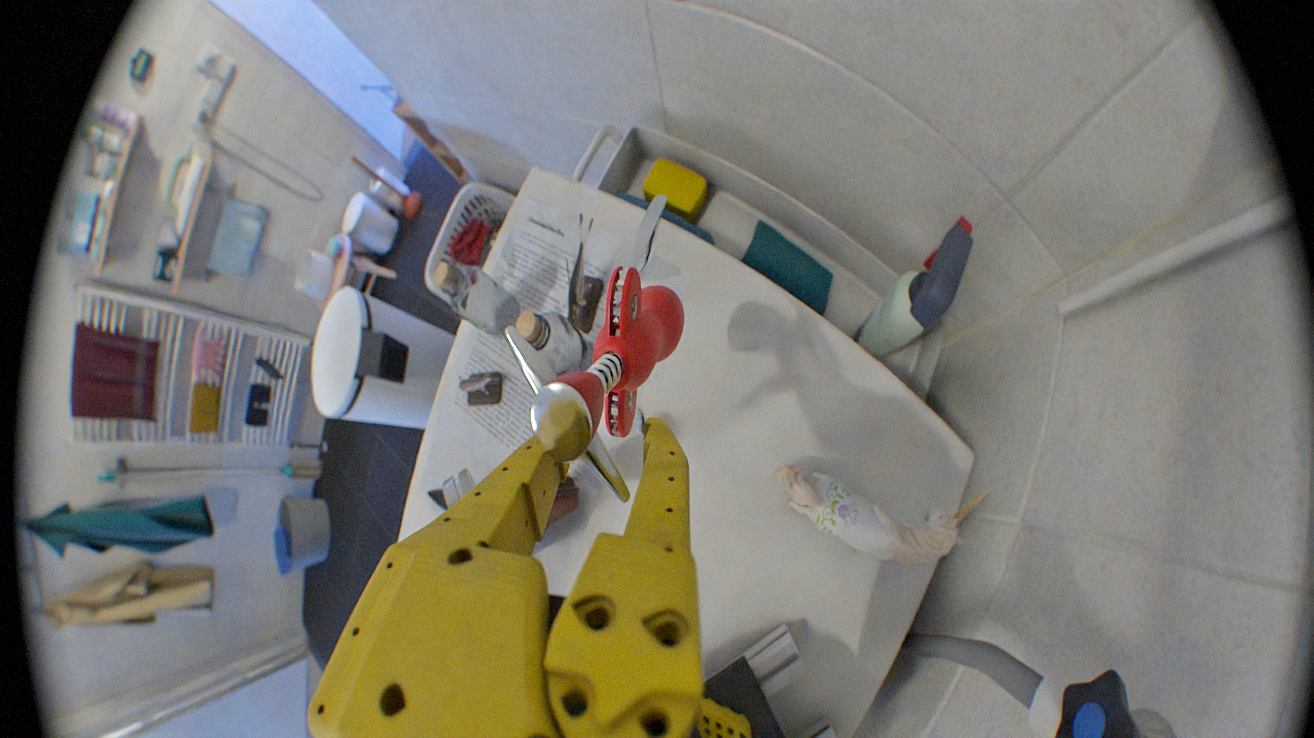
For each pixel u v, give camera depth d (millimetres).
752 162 426
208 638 761
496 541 68
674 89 368
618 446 307
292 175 704
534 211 310
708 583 301
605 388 102
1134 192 82
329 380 656
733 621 300
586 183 730
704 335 294
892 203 331
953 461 269
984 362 341
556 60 385
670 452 95
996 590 229
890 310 308
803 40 224
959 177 234
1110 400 138
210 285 520
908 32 156
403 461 1304
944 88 174
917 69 178
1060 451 189
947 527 185
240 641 995
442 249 988
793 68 259
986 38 113
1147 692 65
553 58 382
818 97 274
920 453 273
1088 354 166
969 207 251
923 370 404
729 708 265
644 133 423
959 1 106
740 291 289
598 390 90
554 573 319
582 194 303
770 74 281
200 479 671
